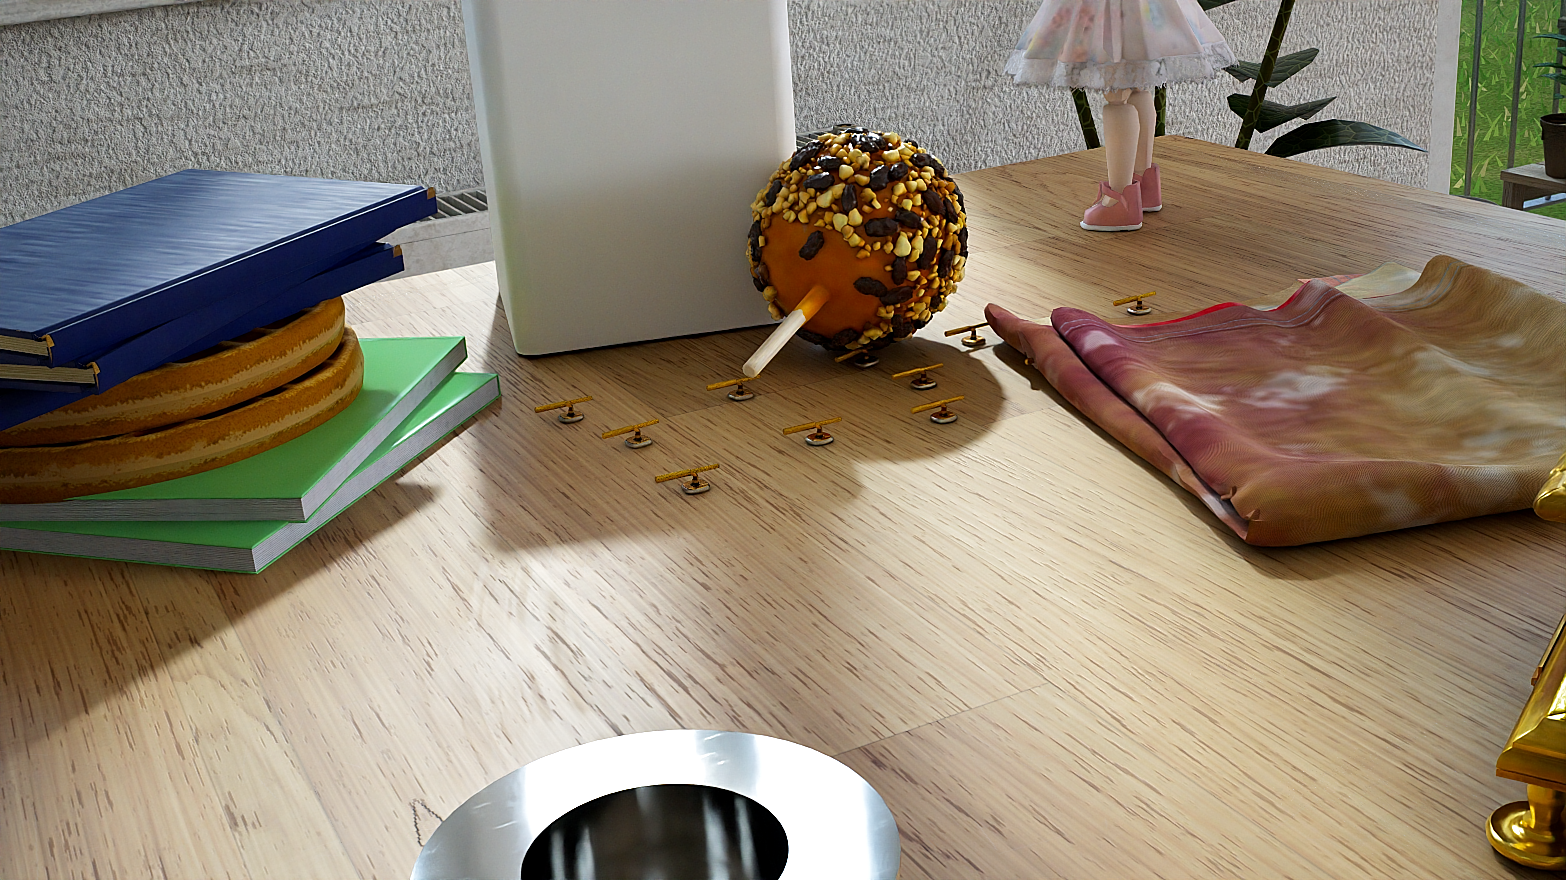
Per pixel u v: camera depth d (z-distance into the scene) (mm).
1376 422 586
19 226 647
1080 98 1399
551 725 448
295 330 617
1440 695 431
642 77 708
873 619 491
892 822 150
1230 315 691
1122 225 871
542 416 671
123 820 418
